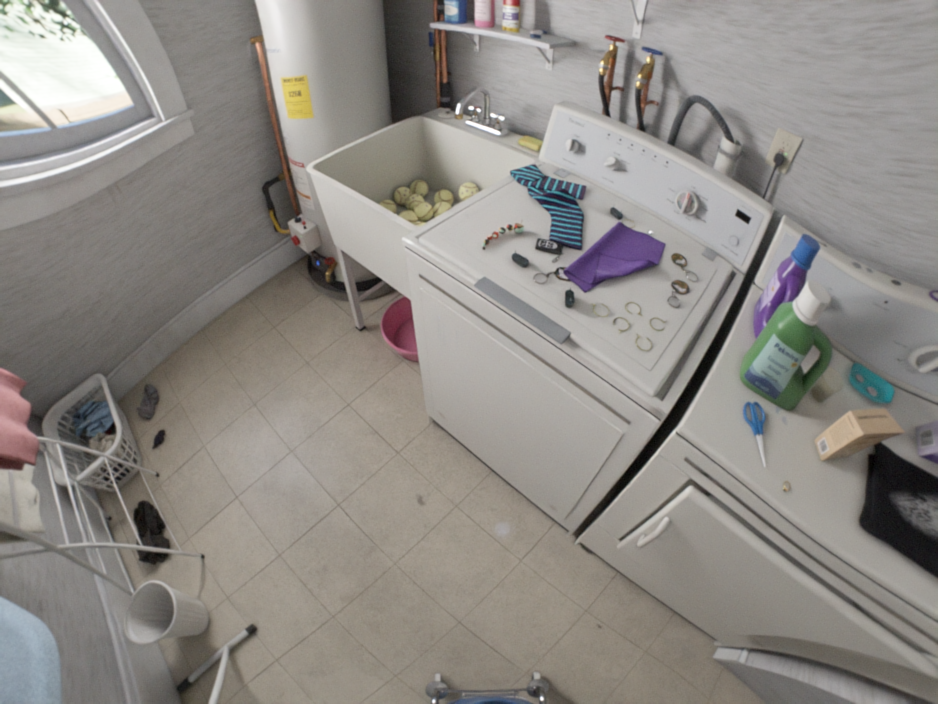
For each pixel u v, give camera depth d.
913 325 0.693
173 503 1.499
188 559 1.359
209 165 1.610
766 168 0.925
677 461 0.774
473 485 1.600
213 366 1.924
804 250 0.672
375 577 1.389
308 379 1.881
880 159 0.723
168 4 1.093
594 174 1.142
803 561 0.618
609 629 1.244
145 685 0.992
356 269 2.056
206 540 1.420
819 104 0.738
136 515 1.392
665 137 1.126
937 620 0.502
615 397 0.812
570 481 1.151
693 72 0.905
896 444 0.654
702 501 0.746
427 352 1.305
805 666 0.821
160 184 1.458
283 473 1.618
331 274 2.077
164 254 1.673
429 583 1.380
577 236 0.989
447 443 1.703
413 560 1.430
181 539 1.407
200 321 2.036
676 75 0.950
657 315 0.852
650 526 0.930
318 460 1.656
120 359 1.718
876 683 0.707
